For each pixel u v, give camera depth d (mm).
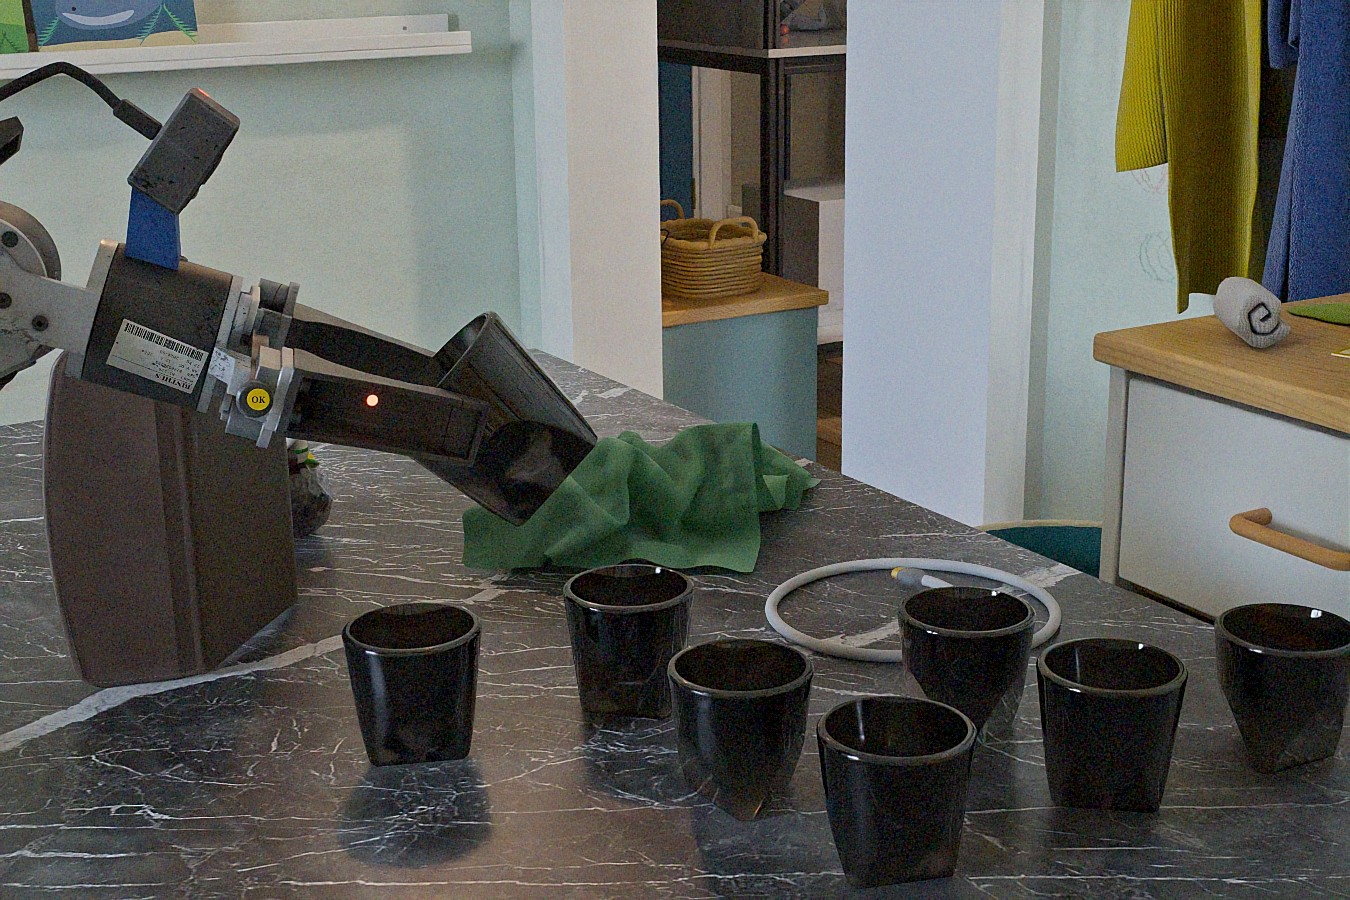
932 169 3155
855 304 3404
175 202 716
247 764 948
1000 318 2222
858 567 1203
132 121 715
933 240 3182
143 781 931
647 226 3248
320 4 3103
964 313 3142
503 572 1214
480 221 3340
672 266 3500
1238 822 876
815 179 4517
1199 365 1318
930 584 1162
